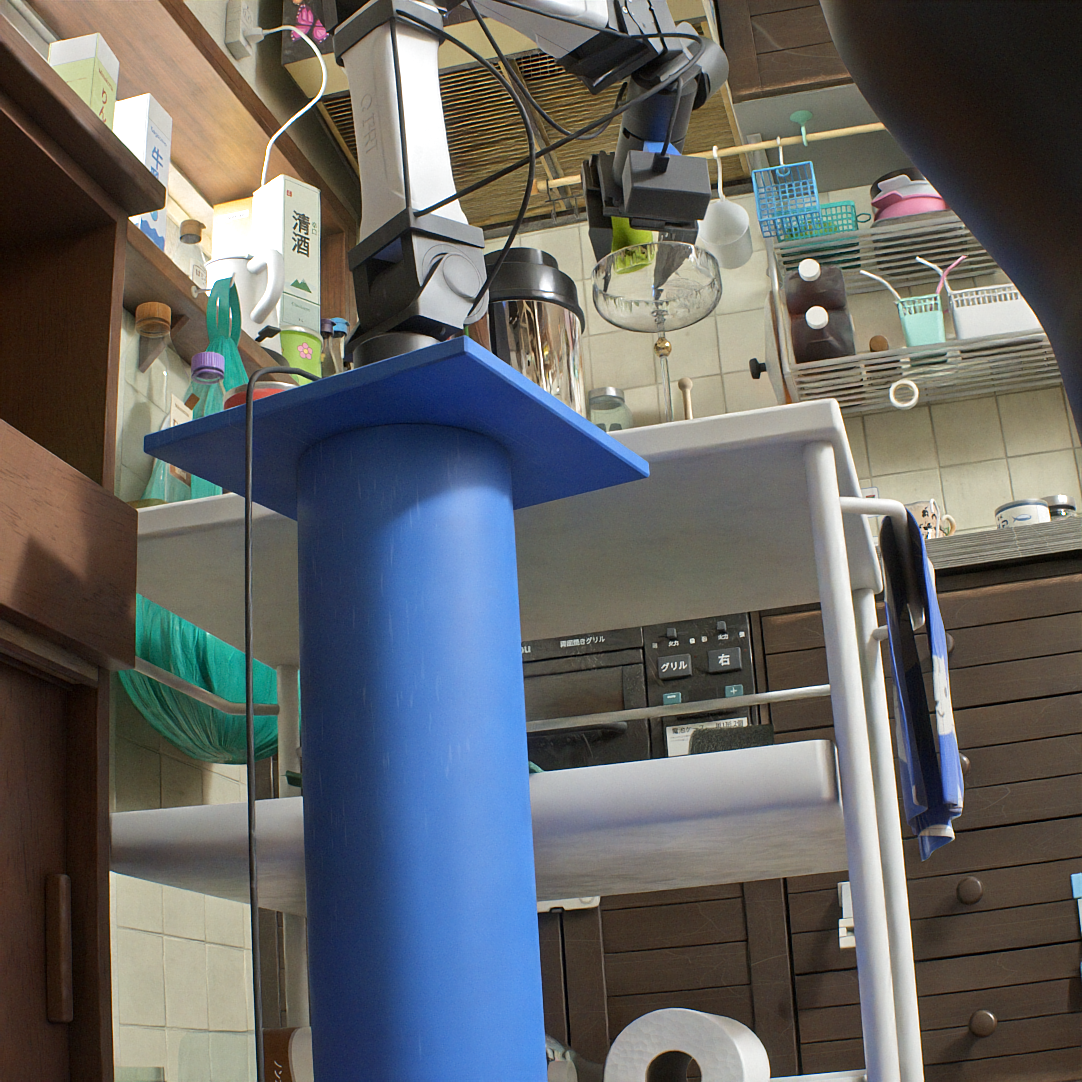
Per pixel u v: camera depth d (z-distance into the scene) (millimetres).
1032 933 1961
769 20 2714
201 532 1254
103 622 1077
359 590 948
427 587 946
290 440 992
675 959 2075
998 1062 1922
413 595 943
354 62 1129
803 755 1085
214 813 1184
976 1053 1933
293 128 2863
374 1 1118
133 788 1973
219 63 2520
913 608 1398
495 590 973
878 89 95
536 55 3124
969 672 2086
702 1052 1129
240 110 2614
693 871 1366
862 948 1036
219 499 1253
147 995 1913
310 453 1002
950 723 1139
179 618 1766
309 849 933
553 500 1121
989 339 2571
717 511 1280
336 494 975
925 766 1291
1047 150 84
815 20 2691
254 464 1025
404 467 969
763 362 2921
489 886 902
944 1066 1939
